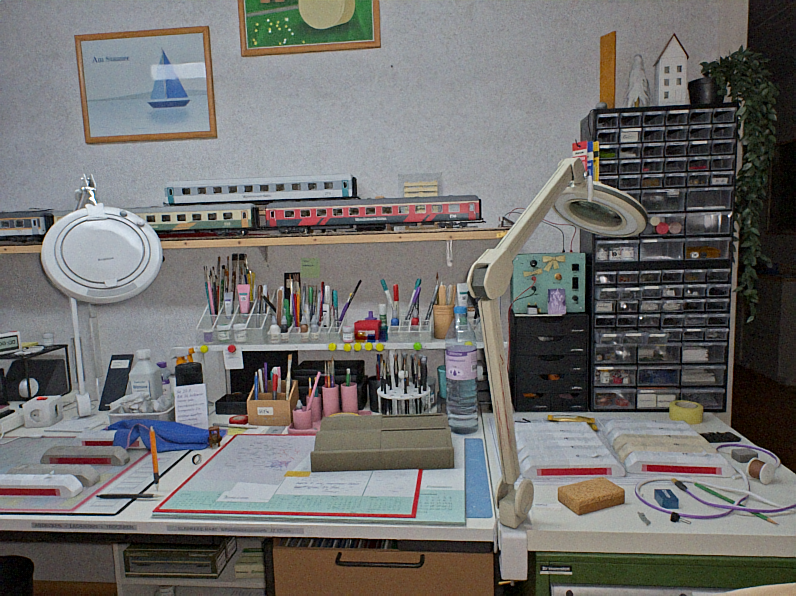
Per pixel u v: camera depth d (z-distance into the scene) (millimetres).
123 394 1752
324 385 1565
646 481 1107
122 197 1761
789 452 2959
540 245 1657
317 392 1570
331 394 1535
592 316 1504
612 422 1349
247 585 1615
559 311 1525
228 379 1805
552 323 1515
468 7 1591
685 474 1135
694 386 1503
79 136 1749
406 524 1003
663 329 1479
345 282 1728
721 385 1496
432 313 1714
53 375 1769
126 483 1202
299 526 1019
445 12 1599
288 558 1194
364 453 1205
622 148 1535
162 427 1481
